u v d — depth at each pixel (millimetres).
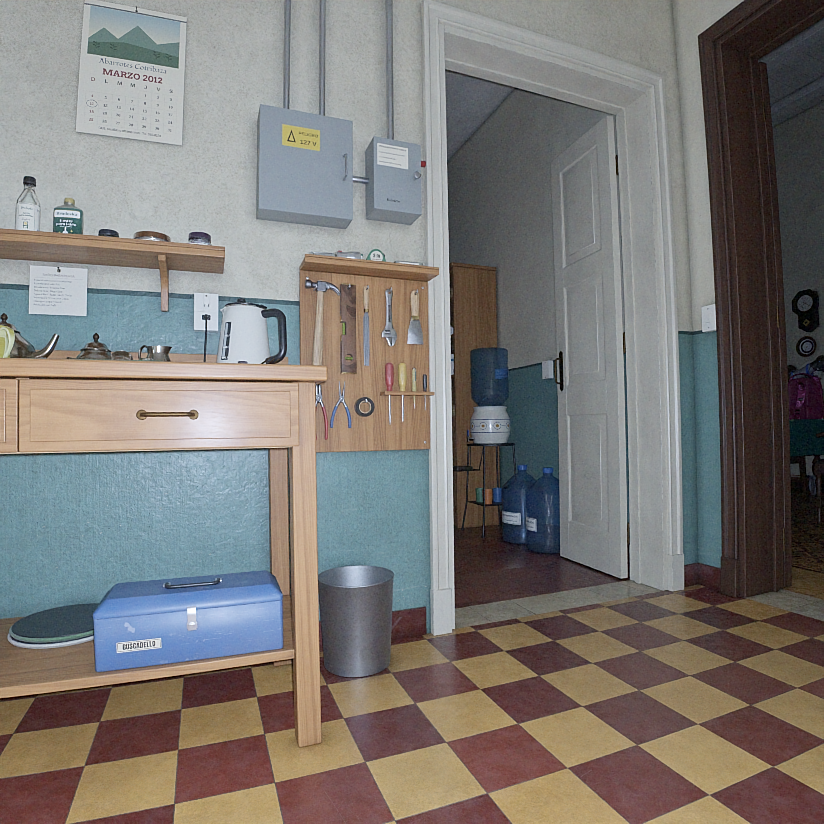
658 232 2344
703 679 1470
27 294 1460
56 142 1493
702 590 2282
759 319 2232
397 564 1848
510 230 3865
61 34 1499
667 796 993
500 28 2050
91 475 1510
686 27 2377
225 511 1645
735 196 2203
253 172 1703
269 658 1201
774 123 6188
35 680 1043
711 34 2235
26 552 1442
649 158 2346
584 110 3076
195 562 1608
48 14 1486
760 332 2231
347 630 1542
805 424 3824
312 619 1210
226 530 1644
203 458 1626
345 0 1834
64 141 1501
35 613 1369
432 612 1868
